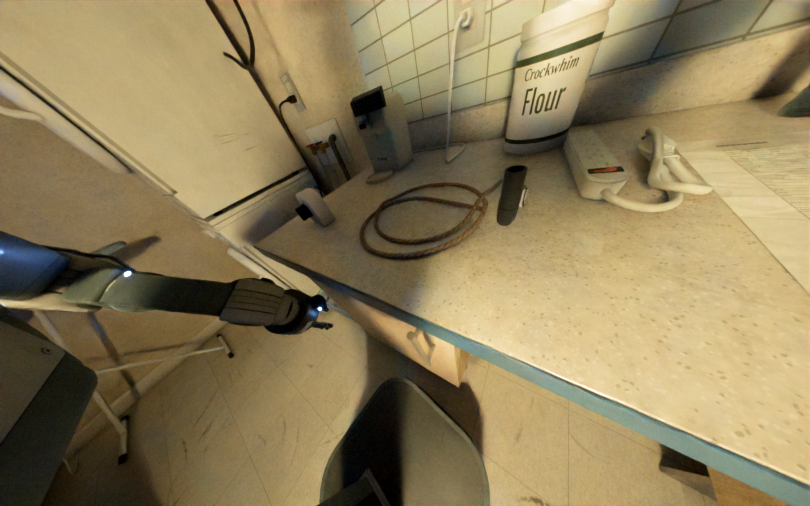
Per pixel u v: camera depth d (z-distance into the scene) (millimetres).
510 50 387
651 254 157
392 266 237
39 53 411
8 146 775
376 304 217
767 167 189
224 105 664
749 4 254
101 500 866
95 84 468
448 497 451
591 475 561
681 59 297
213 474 821
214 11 657
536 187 278
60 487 959
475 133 514
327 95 675
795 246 133
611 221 194
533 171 315
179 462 892
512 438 658
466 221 254
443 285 193
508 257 197
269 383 1060
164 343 1284
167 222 1174
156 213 1131
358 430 593
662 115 335
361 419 612
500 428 684
